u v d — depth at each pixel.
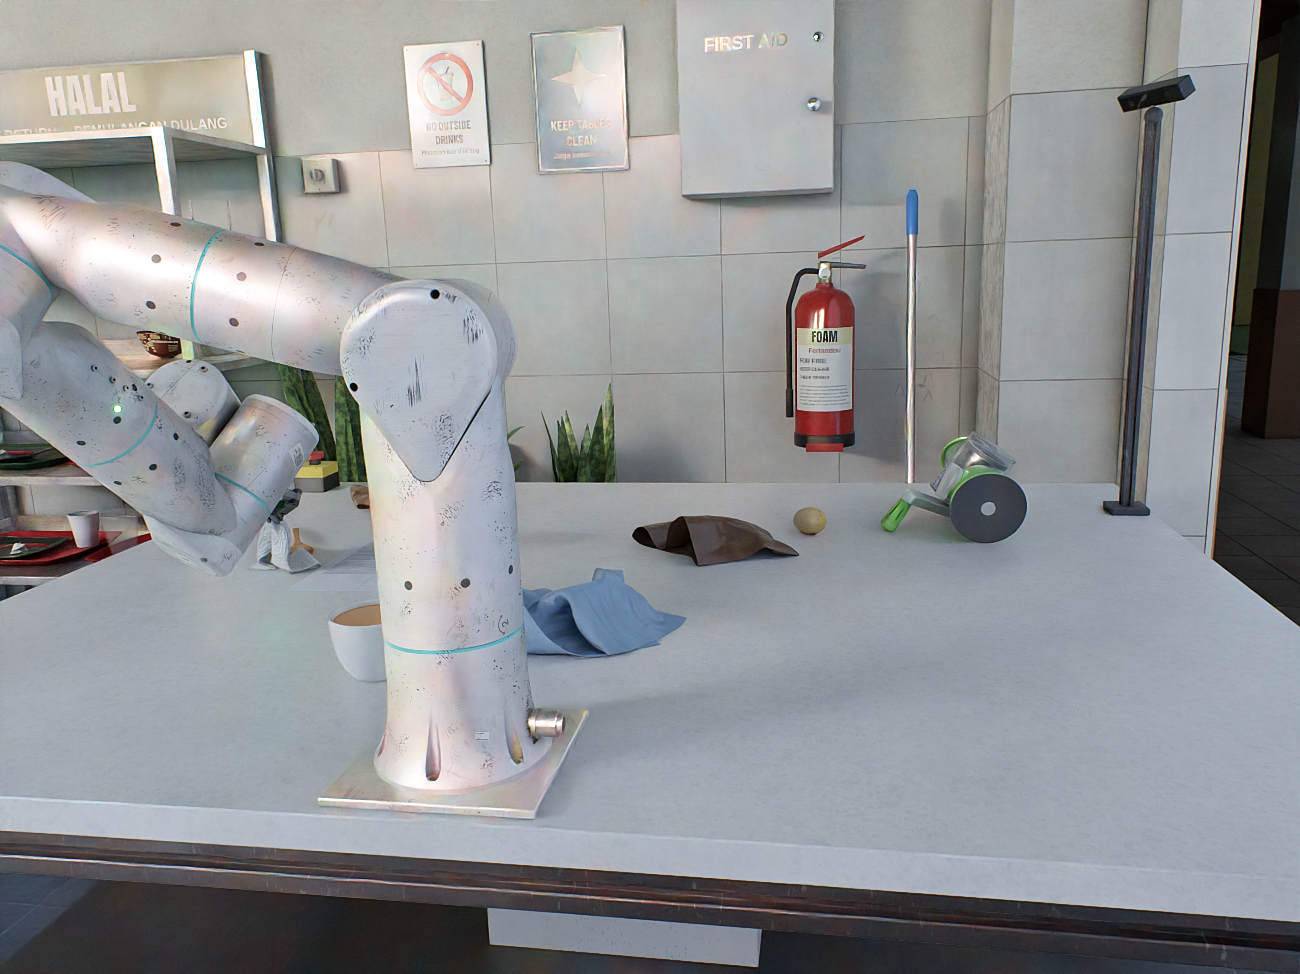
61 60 2.723
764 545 1.492
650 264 2.591
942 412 2.555
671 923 1.374
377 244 2.694
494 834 0.809
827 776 0.866
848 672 1.082
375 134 2.631
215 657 1.193
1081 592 1.311
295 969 1.397
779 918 0.793
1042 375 2.211
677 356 2.631
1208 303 1.944
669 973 1.361
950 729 0.944
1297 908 0.710
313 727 0.997
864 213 2.481
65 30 2.703
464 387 0.776
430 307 0.763
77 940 1.479
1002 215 2.183
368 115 2.624
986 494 1.524
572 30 2.490
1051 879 0.736
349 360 0.771
